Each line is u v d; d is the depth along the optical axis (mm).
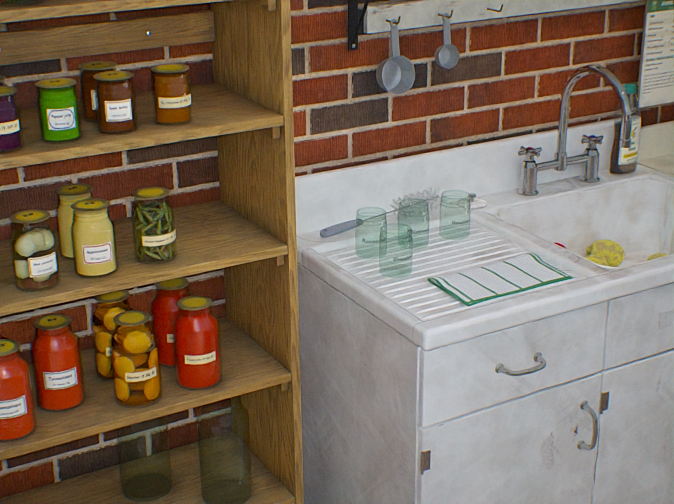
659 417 2536
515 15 2705
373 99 2603
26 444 2071
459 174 2752
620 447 2501
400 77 2581
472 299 2239
